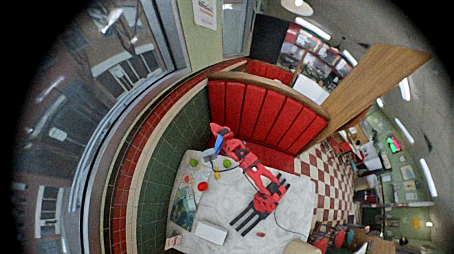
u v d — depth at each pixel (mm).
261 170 250
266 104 492
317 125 483
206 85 398
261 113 581
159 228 323
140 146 179
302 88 843
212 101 523
